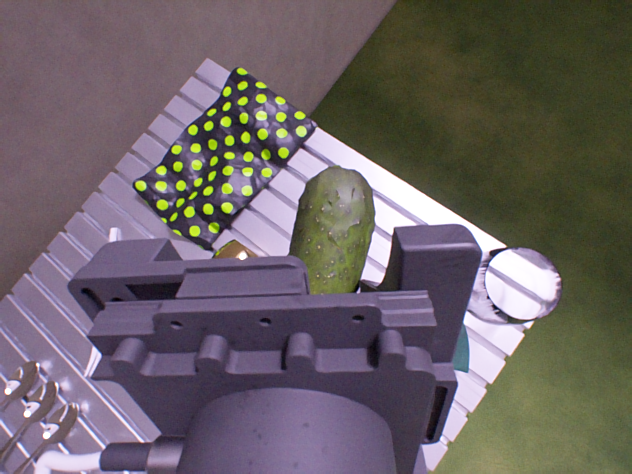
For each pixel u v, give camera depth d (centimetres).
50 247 54.5
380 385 7.7
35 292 53.1
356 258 18.8
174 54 71.7
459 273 8.7
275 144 50.7
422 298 7.9
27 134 57.3
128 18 60.0
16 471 45.8
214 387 8.0
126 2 58.3
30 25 49.4
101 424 47.3
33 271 54.0
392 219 47.8
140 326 7.8
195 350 8.0
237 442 7.1
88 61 58.6
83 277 8.3
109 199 56.3
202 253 50.6
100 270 8.4
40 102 56.2
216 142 53.2
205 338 7.6
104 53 60.1
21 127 56.0
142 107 72.6
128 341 7.7
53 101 57.7
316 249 18.2
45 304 52.4
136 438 46.2
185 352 8.1
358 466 7.1
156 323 7.4
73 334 50.7
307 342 7.3
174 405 8.6
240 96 53.0
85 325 50.8
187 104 56.7
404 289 9.1
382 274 46.3
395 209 49.2
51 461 9.7
